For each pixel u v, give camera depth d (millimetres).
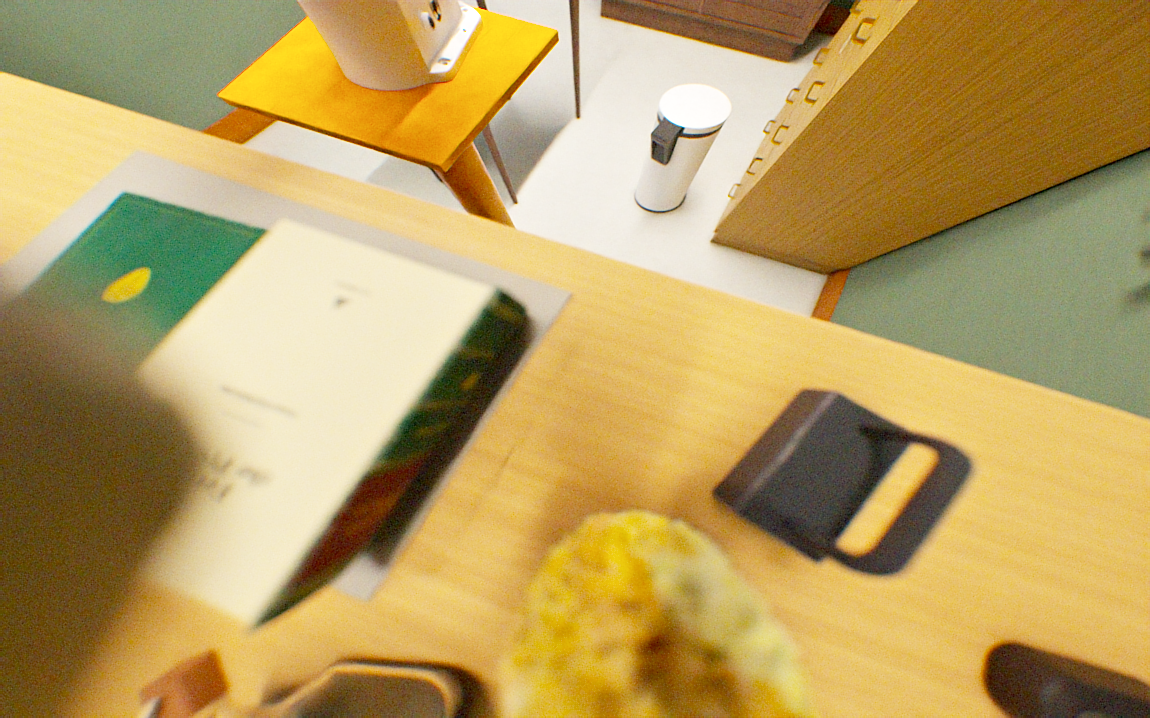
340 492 103
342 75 302
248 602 96
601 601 82
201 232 178
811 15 1206
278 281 121
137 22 914
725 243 1159
